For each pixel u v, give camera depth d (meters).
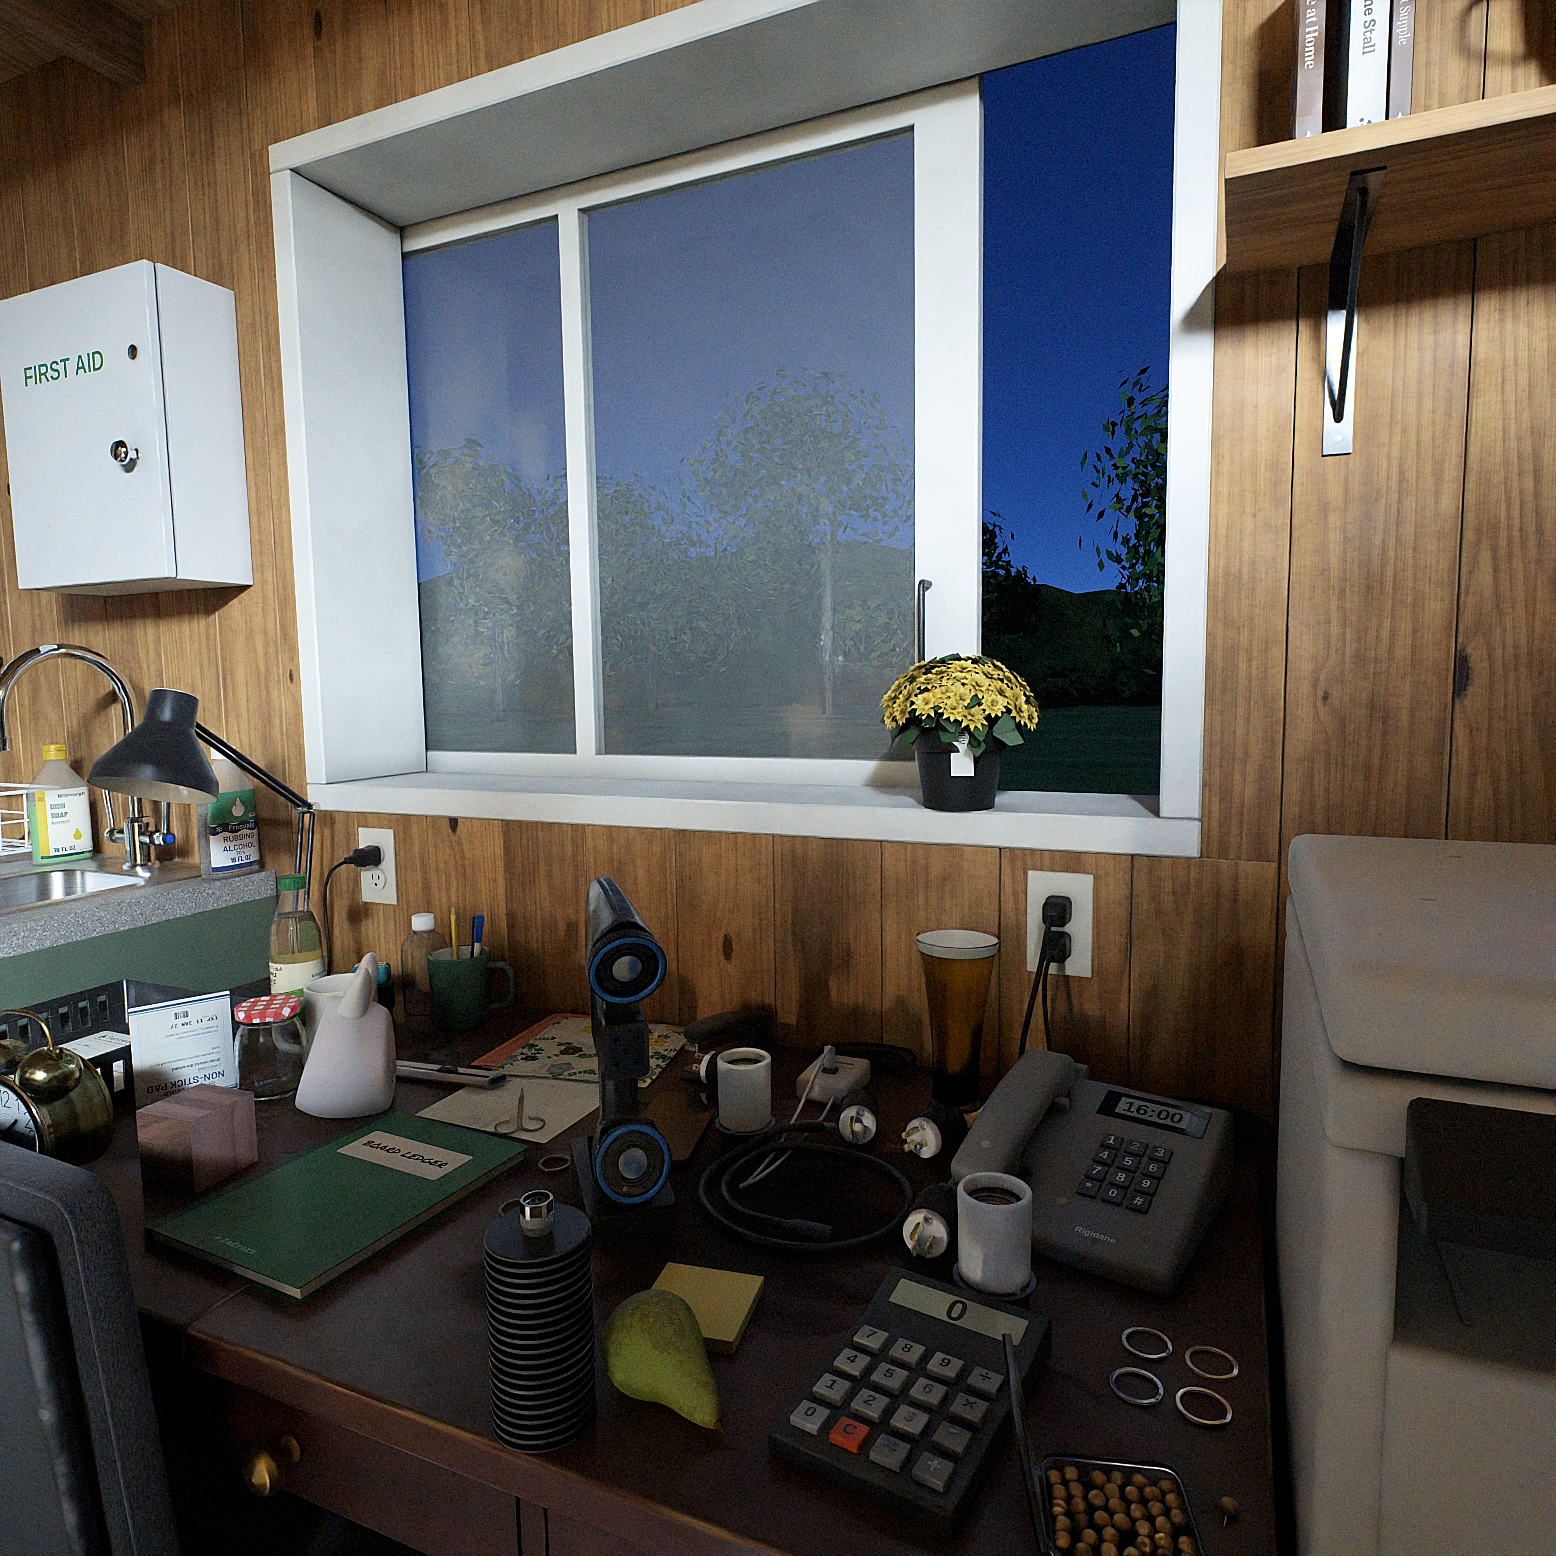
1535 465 0.893
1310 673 0.981
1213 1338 0.685
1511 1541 0.432
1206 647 1.018
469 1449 0.607
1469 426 0.910
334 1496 0.708
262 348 1.523
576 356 1.549
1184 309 0.993
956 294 1.303
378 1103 1.042
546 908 1.397
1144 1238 0.759
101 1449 0.647
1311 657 0.980
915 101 1.301
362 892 1.534
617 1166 0.803
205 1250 0.785
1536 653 0.905
